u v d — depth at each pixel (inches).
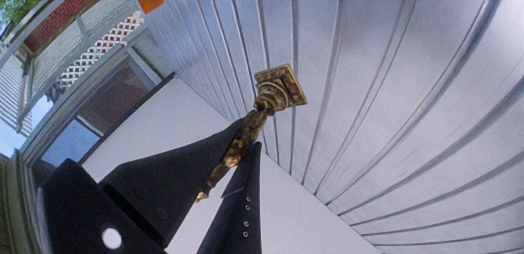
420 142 7.27
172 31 22.48
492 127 3.90
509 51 2.37
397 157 9.13
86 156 34.10
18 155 47.67
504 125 3.42
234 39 13.64
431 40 4.44
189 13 15.76
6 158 50.04
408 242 13.62
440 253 10.24
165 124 35.22
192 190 3.43
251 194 4.82
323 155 15.94
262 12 9.98
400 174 9.70
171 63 36.55
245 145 6.31
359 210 17.74
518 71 2.34
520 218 3.31
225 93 24.17
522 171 3.06
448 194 7.50
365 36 6.37
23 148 48.66
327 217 24.62
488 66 3.21
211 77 23.86
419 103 6.25
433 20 3.99
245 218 4.15
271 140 23.56
